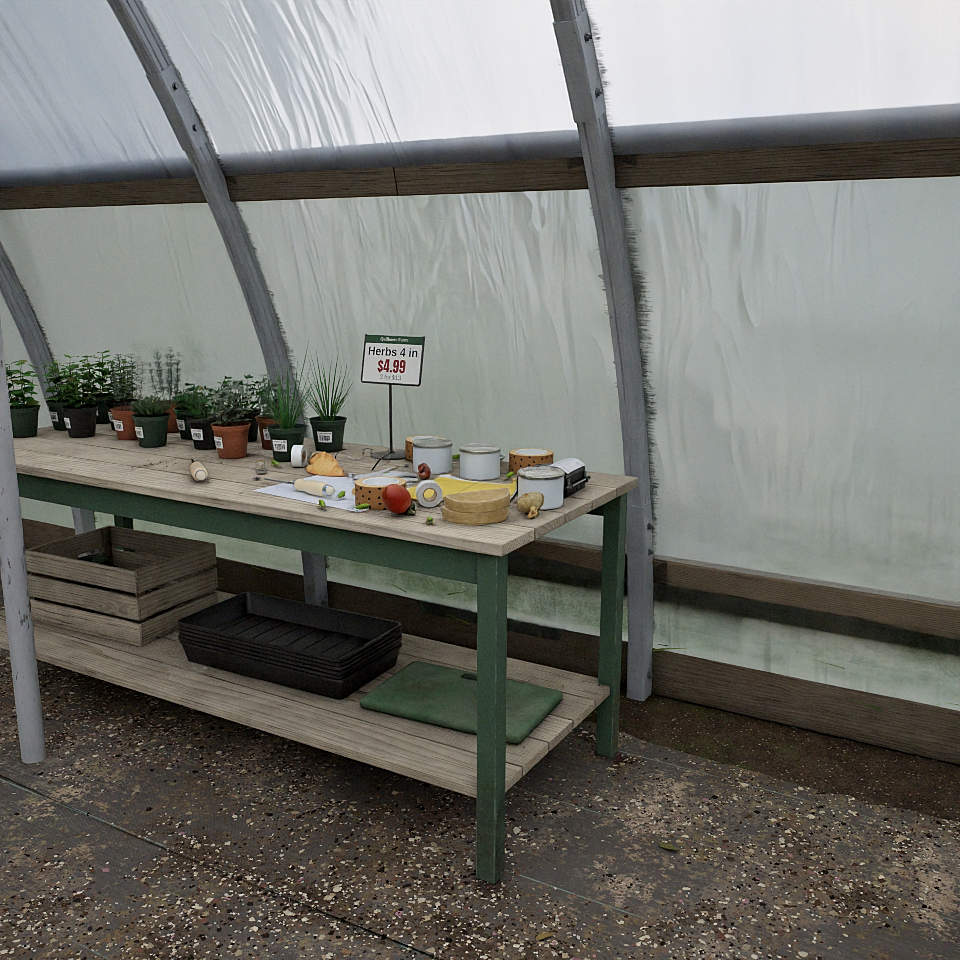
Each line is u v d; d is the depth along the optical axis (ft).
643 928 6.264
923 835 7.295
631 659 9.404
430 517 6.499
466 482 7.677
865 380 7.538
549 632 10.055
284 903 6.501
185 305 10.818
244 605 9.380
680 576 9.123
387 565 6.688
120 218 10.476
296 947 6.078
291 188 9.071
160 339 11.321
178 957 5.985
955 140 6.288
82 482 8.019
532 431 9.335
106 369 9.976
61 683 9.845
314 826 7.376
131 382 10.083
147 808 7.602
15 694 8.159
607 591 8.114
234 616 9.254
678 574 9.125
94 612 9.823
